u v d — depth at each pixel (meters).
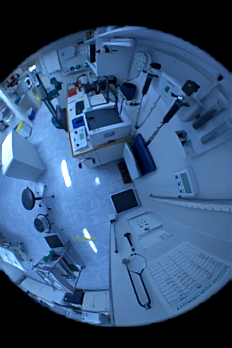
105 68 0.357
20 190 1.369
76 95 1.038
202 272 0.115
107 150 1.108
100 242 1.437
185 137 0.353
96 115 0.763
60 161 1.589
